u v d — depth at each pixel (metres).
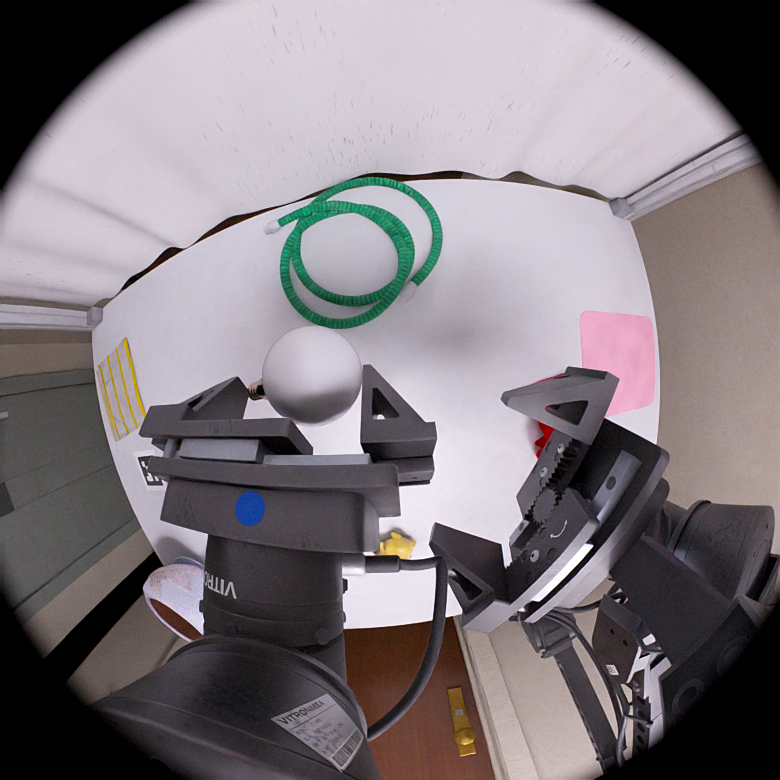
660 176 0.172
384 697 0.351
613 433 0.089
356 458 0.078
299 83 0.111
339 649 0.056
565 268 0.344
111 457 0.737
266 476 0.067
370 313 0.323
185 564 0.360
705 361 0.385
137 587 0.529
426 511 0.390
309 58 0.082
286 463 0.078
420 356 0.358
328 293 0.329
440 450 0.377
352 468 0.068
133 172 0.113
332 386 0.104
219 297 0.336
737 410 0.259
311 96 0.134
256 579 0.054
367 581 0.410
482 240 0.337
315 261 0.336
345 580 0.092
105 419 0.353
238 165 0.199
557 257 0.341
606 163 0.221
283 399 0.101
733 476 0.250
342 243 0.333
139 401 0.343
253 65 0.067
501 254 0.341
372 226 0.331
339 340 0.111
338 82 0.125
